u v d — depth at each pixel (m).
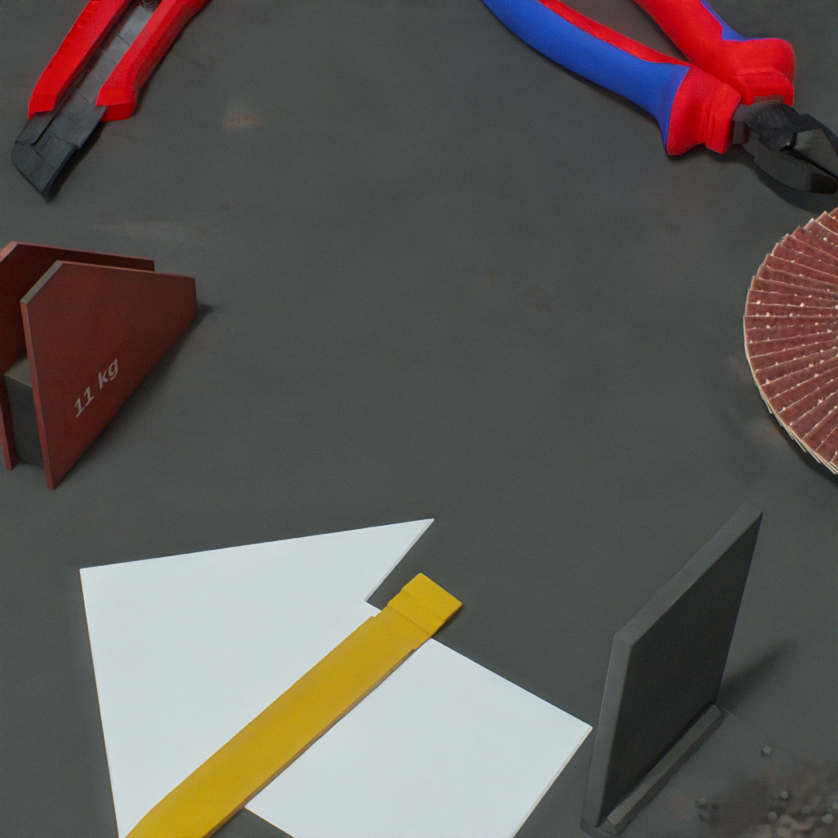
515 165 0.705
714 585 0.511
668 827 0.547
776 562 0.607
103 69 0.719
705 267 0.679
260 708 0.570
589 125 0.719
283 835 0.548
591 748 0.567
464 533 0.610
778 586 0.602
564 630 0.590
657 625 0.492
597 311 0.666
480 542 0.608
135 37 0.730
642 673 0.503
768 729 0.572
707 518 0.616
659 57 0.708
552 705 0.574
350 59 0.736
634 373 0.650
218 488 0.617
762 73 0.704
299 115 0.717
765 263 0.663
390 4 0.755
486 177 0.701
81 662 0.578
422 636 0.585
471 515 0.614
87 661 0.579
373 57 0.737
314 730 0.563
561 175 0.703
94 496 0.614
